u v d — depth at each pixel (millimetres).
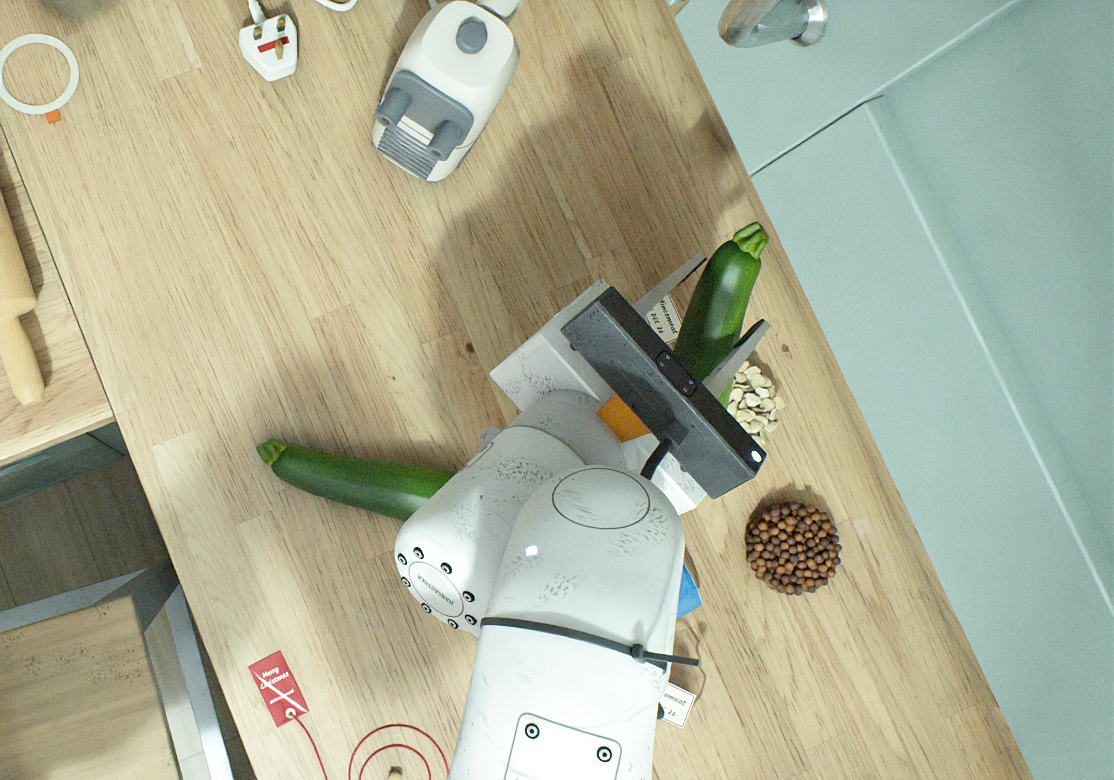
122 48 889
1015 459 308
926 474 349
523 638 408
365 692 826
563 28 918
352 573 838
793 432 879
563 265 887
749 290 686
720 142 912
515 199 892
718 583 856
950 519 346
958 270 307
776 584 832
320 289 870
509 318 877
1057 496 299
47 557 1710
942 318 315
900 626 861
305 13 904
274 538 838
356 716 822
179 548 832
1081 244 268
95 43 888
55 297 855
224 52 895
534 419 575
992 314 305
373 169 888
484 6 724
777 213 373
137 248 865
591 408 577
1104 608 297
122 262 863
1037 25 257
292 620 830
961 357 314
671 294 889
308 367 860
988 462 320
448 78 708
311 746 817
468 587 513
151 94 885
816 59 324
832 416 883
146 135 879
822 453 878
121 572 1714
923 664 858
